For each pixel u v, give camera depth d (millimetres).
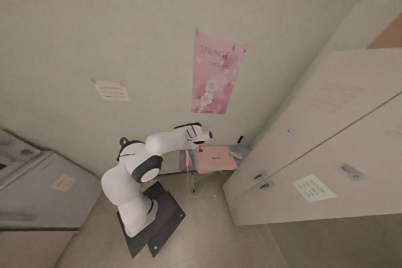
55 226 763
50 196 737
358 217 1506
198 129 645
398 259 1180
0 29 365
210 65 596
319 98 404
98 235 948
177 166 1418
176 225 1087
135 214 420
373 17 491
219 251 994
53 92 527
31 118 592
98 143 829
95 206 1110
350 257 1123
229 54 577
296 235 1202
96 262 830
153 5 400
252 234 1141
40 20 370
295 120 493
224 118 940
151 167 327
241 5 452
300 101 470
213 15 455
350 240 1253
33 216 652
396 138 259
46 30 388
